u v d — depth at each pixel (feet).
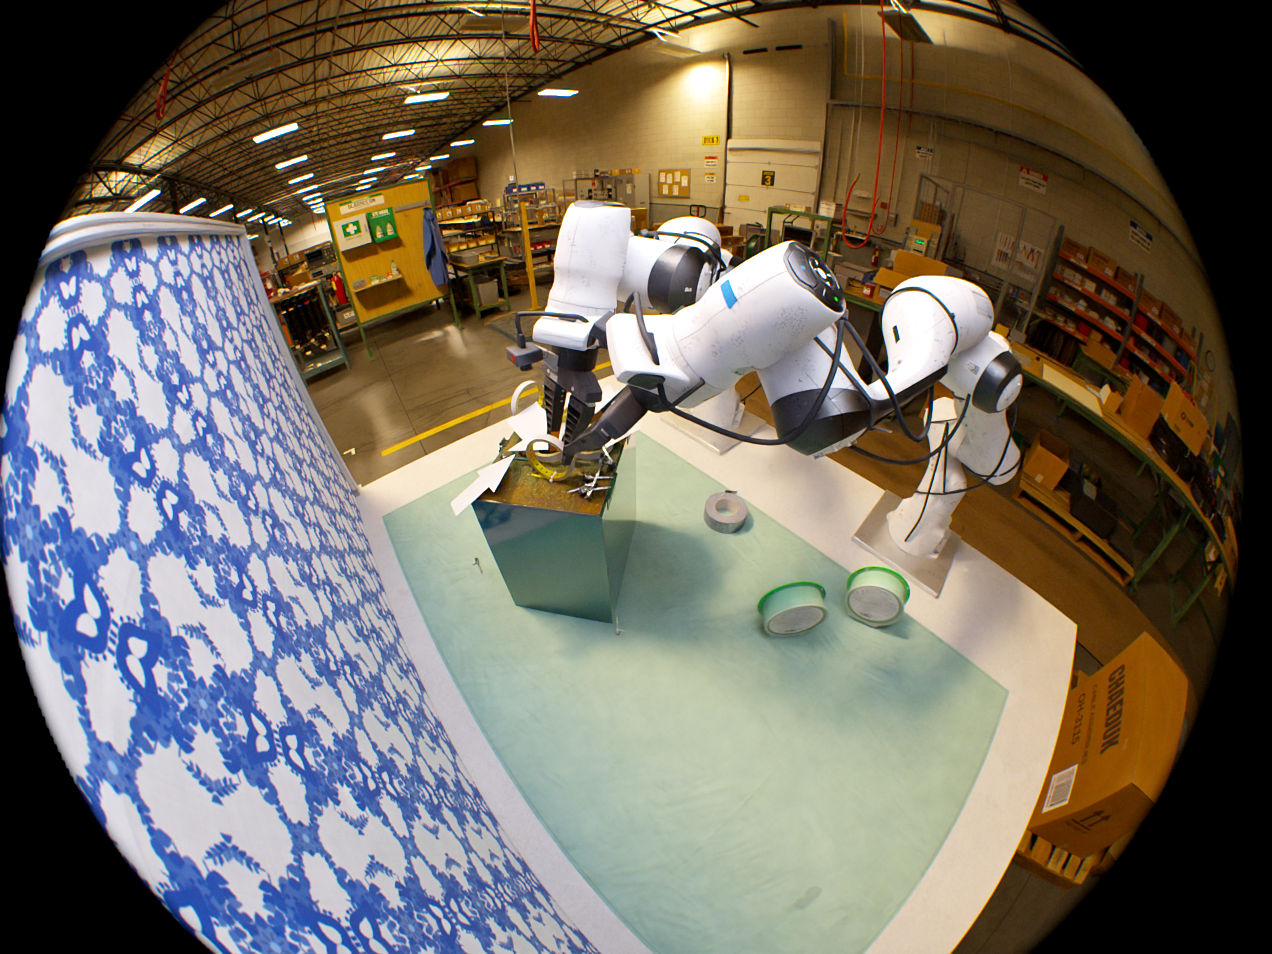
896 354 1.283
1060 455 6.376
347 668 1.258
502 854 1.317
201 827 0.222
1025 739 1.521
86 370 0.296
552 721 2.090
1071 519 5.393
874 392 1.094
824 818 1.545
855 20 10.301
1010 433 1.727
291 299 10.642
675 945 1.115
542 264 20.984
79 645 0.165
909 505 2.786
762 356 0.970
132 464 0.458
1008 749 1.522
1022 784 1.297
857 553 2.926
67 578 0.182
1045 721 1.549
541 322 1.353
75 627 0.169
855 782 1.665
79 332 0.254
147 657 0.328
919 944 0.768
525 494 1.969
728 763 1.862
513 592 2.575
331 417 9.982
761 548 3.029
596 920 1.240
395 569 2.948
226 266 1.453
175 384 0.737
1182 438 2.414
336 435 9.185
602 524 1.892
